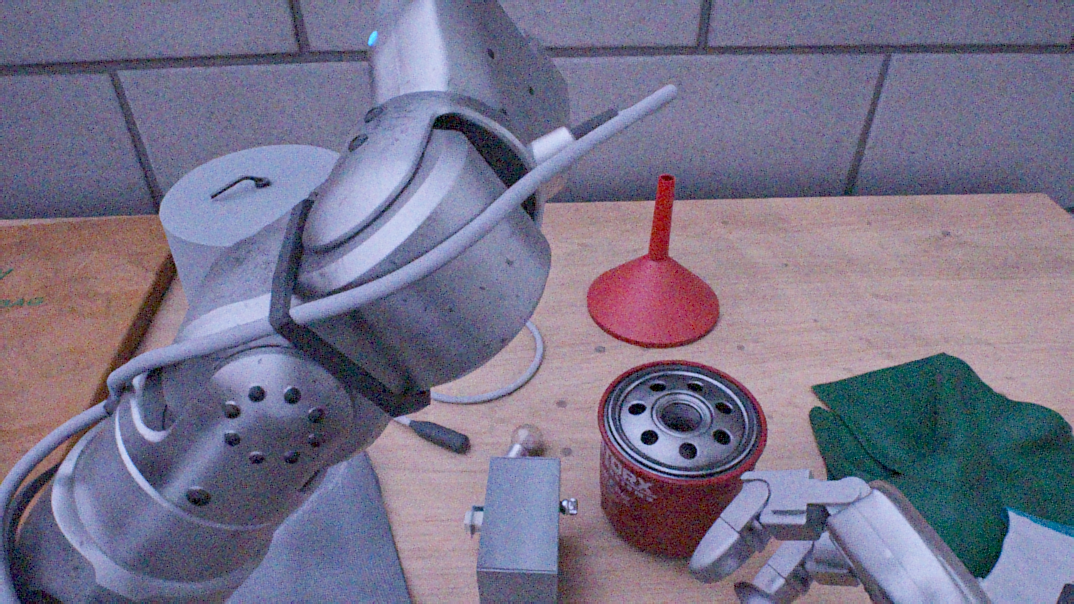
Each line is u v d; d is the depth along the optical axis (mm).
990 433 502
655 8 694
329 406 169
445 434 508
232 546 192
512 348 598
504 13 248
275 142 765
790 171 814
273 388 162
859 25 711
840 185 828
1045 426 489
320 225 159
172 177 785
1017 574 411
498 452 510
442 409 543
